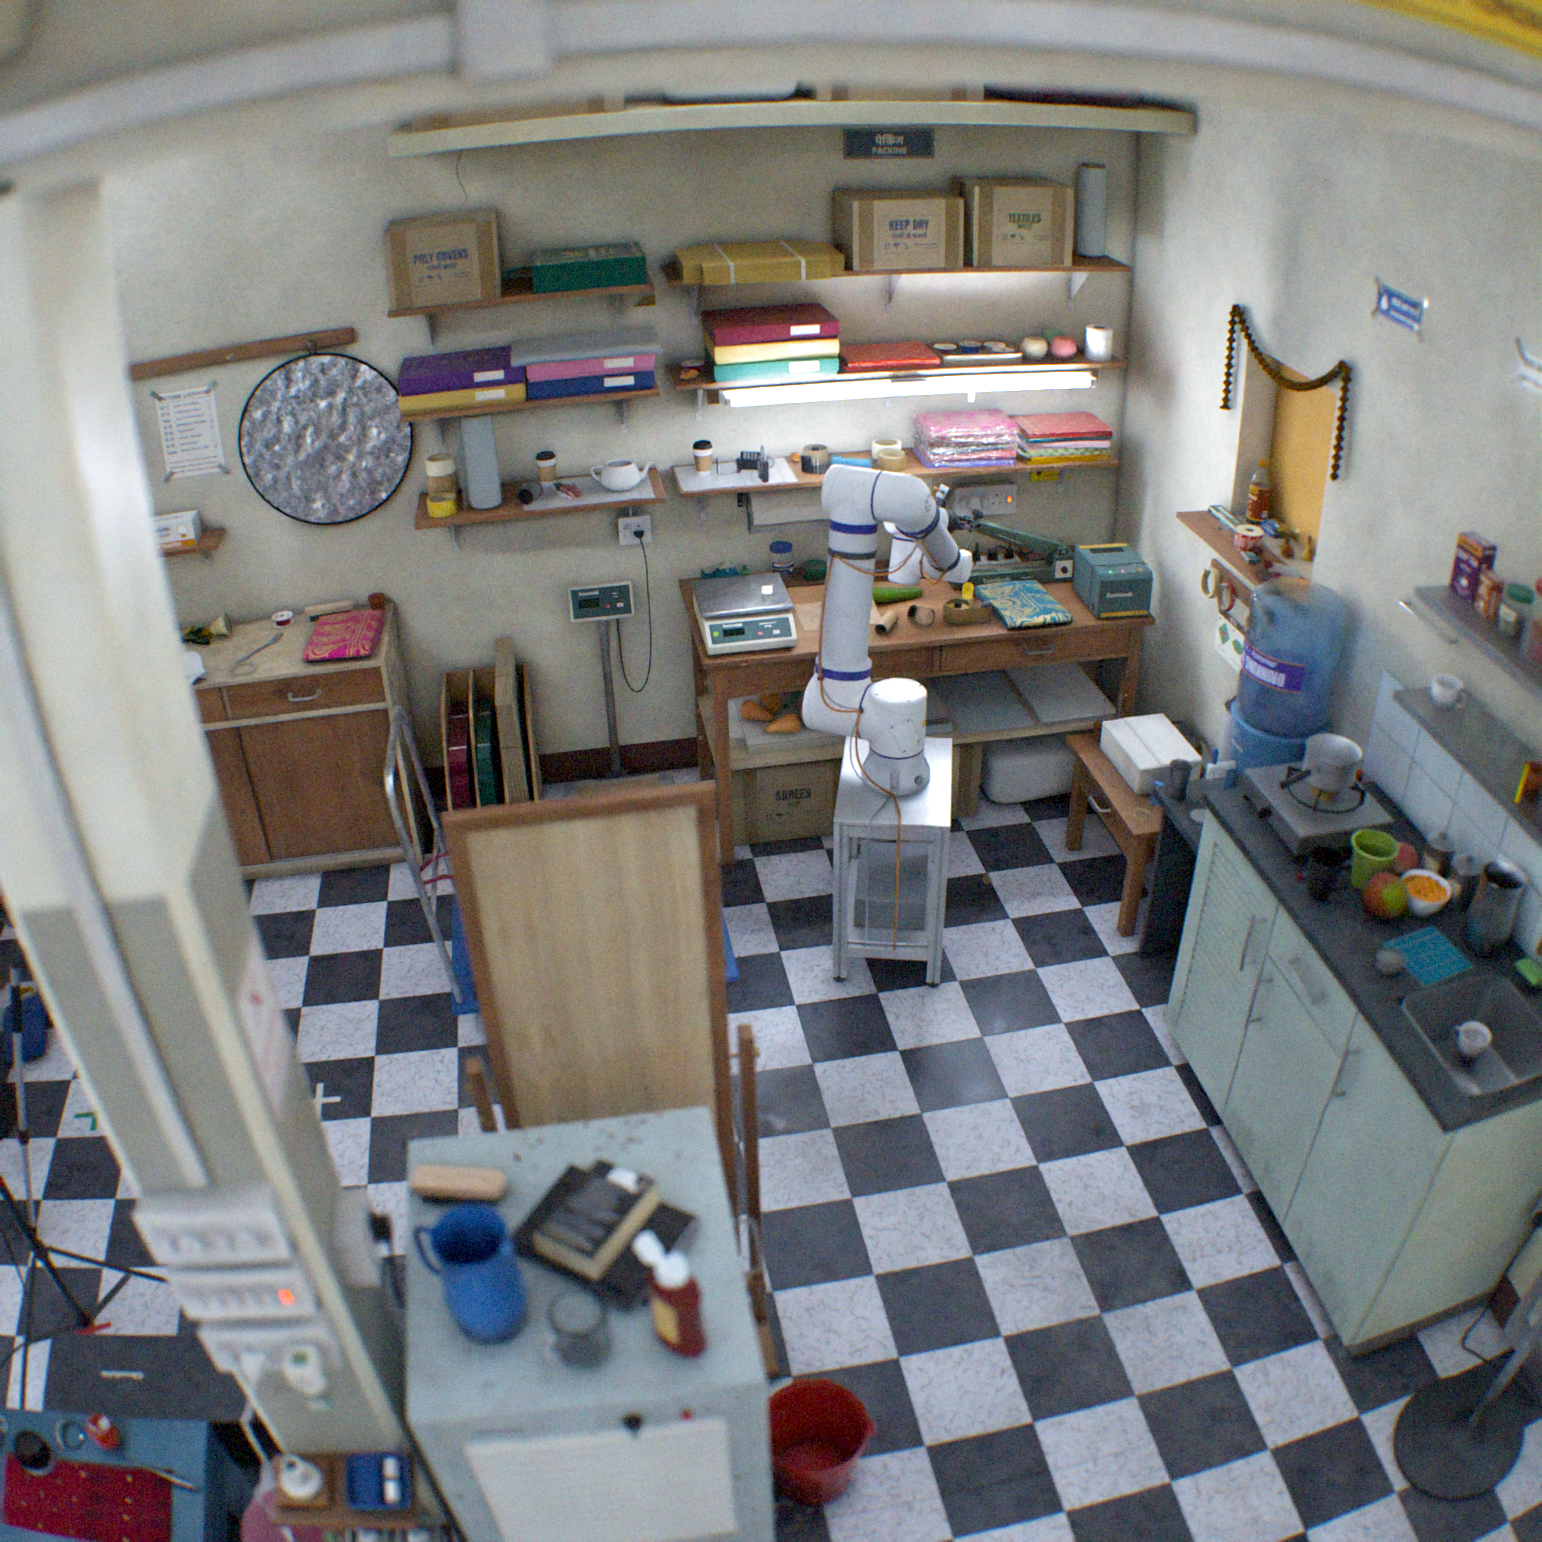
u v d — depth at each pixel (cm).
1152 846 394.6
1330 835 296.7
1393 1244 247.7
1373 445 307.4
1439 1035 265.6
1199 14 98.0
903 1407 273.5
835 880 378.1
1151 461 441.0
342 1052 374.4
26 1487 196.9
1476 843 283.3
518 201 386.0
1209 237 372.0
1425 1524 225.5
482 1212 173.3
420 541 438.3
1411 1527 226.0
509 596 454.6
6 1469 199.5
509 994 229.1
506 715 419.1
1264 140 327.3
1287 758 336.4
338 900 437.0
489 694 468.9
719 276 374.2
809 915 426.0
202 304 381.7
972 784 463.5
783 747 442.4
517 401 391.9
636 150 384.2
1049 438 432.2
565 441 429.8
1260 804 313.1
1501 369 249.5
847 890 381.1
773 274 376.6
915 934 392.7
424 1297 180.8
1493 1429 239.5
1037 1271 304.3
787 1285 304.4
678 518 451.0
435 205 381.6
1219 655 410.6
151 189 358.0
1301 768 316.8
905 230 385.7
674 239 401.3
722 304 415.1
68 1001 130.0
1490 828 277.1
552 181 384.7
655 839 217.7
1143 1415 266.4
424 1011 389.9
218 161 358.8
